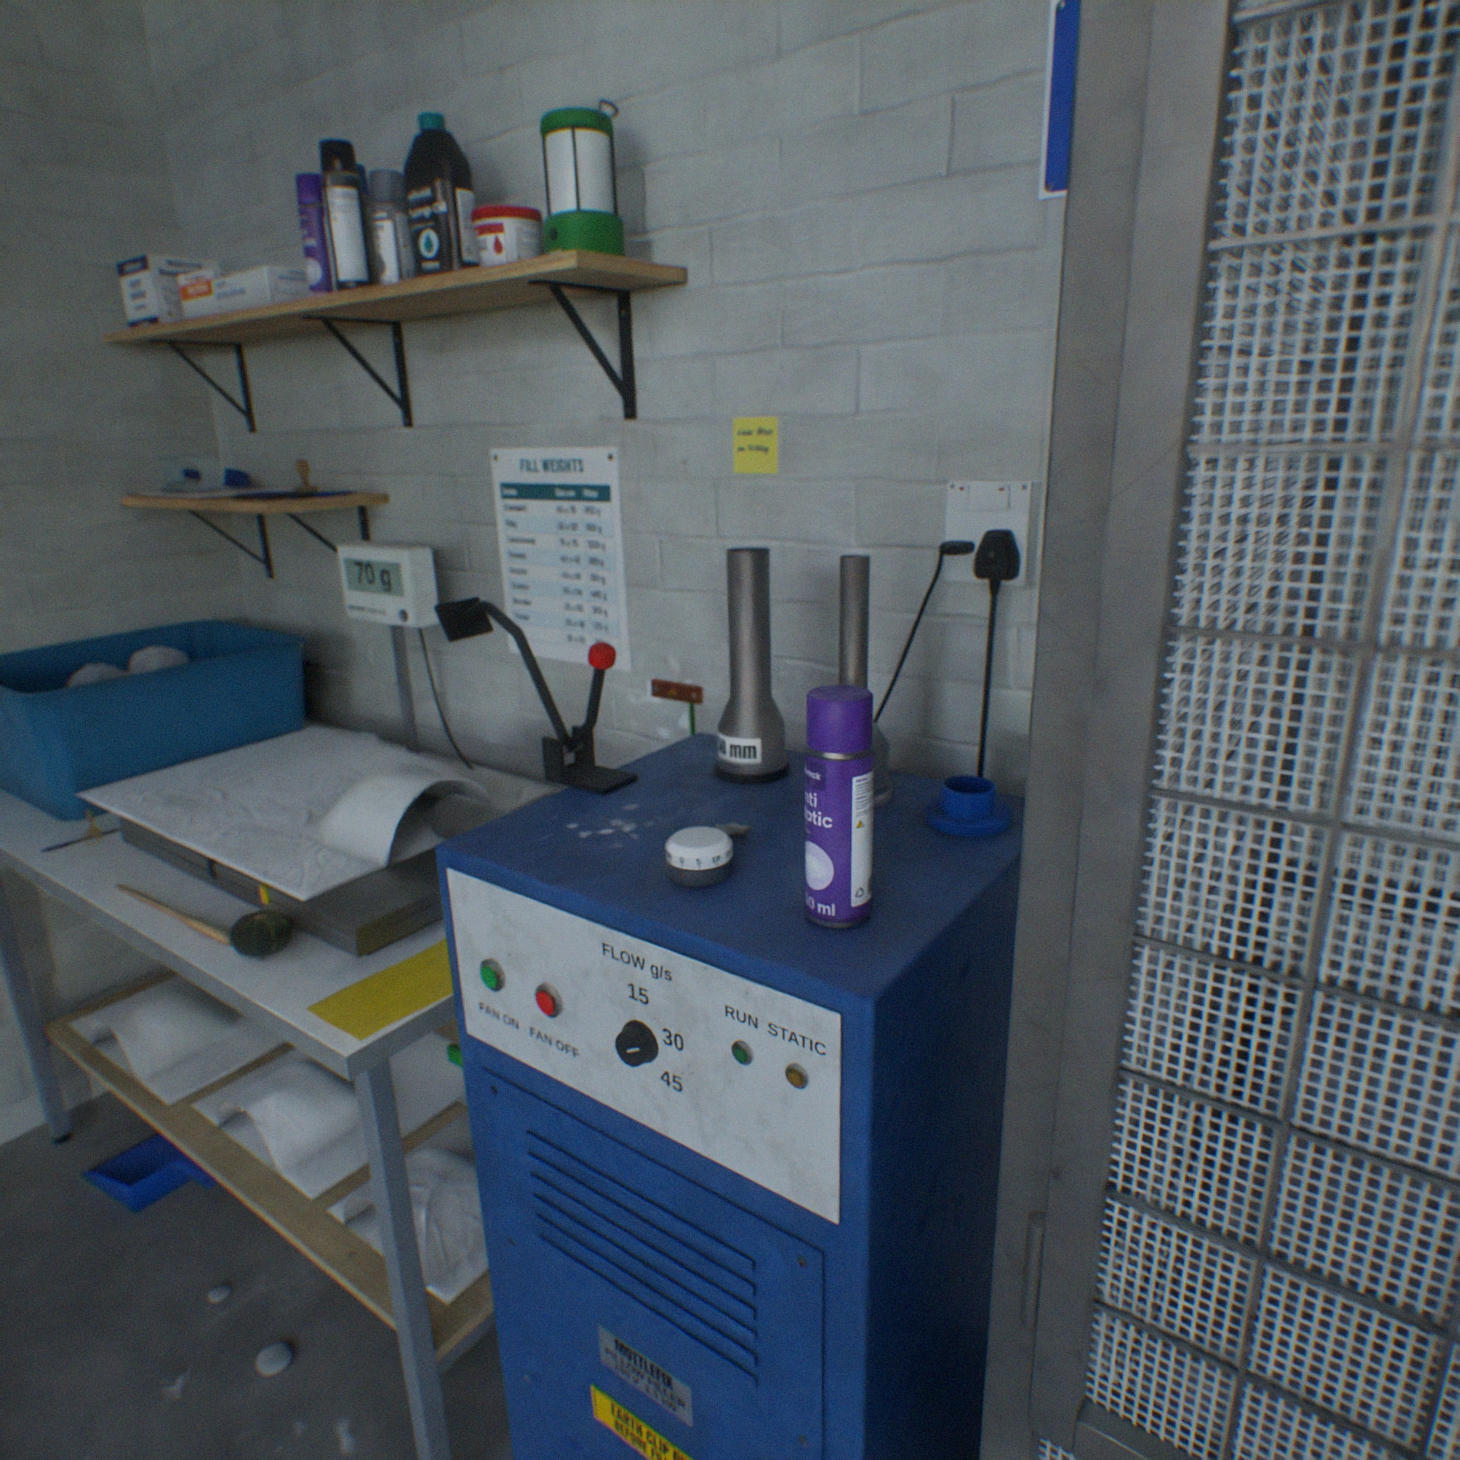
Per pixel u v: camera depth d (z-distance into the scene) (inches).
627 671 64.68
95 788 65.98
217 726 73.40
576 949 36.28
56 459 78.12
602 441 60.81
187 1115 69.48
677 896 35.37
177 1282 68.70
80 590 80.96
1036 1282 17.94
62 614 80.18
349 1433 57.97
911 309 47.00
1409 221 11.15
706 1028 33.11
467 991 41.56
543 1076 40.06
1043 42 40.75
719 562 57.81
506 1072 41.67
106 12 76.07
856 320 48.81
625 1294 40.10
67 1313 66.53
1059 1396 18.17
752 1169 33.57
